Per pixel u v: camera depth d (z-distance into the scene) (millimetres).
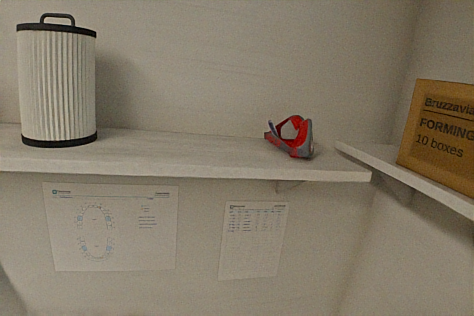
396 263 809
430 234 697
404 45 764
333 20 688
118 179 682
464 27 593
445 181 451
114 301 795
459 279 599
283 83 710
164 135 624
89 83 469
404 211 793
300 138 564
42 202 648
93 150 455
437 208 681
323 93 748
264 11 640
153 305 835
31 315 739
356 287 986
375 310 879
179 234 776
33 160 382
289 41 678
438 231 673
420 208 736
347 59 733
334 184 859
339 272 999
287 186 725
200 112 680
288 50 685
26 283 704
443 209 662
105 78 600
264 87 701
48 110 421
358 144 728
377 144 775
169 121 668
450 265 628
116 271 764
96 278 755
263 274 903
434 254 679
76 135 463
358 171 543
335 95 759
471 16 568
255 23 644
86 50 443
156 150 502
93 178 664
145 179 699
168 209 741
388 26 732
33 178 624
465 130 412
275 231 857
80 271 735
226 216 794
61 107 429
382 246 874
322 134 789
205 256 823
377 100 800
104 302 787
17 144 432
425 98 493
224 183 760
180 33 610
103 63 589
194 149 543
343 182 865
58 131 436
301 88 727
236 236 826
